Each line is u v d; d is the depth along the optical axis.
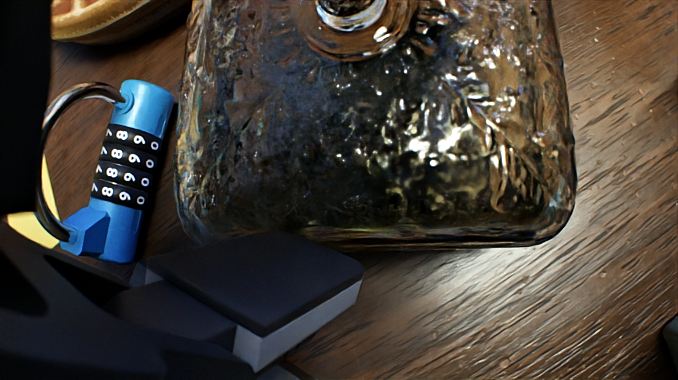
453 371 0.145
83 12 0.141
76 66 0.187
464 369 0.144
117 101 0.141
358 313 0.152
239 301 0.054
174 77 0.174
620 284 0.137
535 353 0.140
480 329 0.144
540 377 0.139
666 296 0.133
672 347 0.125
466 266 0.147
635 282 0.135
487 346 0.143
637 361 0.133
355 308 0.152
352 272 0.078
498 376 0.142
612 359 0.135
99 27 0.149
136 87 0.148
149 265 0.058
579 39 0.145
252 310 0.053
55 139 0.185
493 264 0.145
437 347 0.146
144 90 0.149
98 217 0.143
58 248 0.179
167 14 0.167
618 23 0.143
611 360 0.135
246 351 0.052
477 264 0.146
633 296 0.135
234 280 0.060
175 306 0.051
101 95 0.132
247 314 0.052
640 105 0.139
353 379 0.150
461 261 0.147
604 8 0.144
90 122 0.181
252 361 0.052
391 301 0.150
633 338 0.134
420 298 0.149
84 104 0.183
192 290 0.054
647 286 0.134
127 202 0.151
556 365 0.139
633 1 0.142
